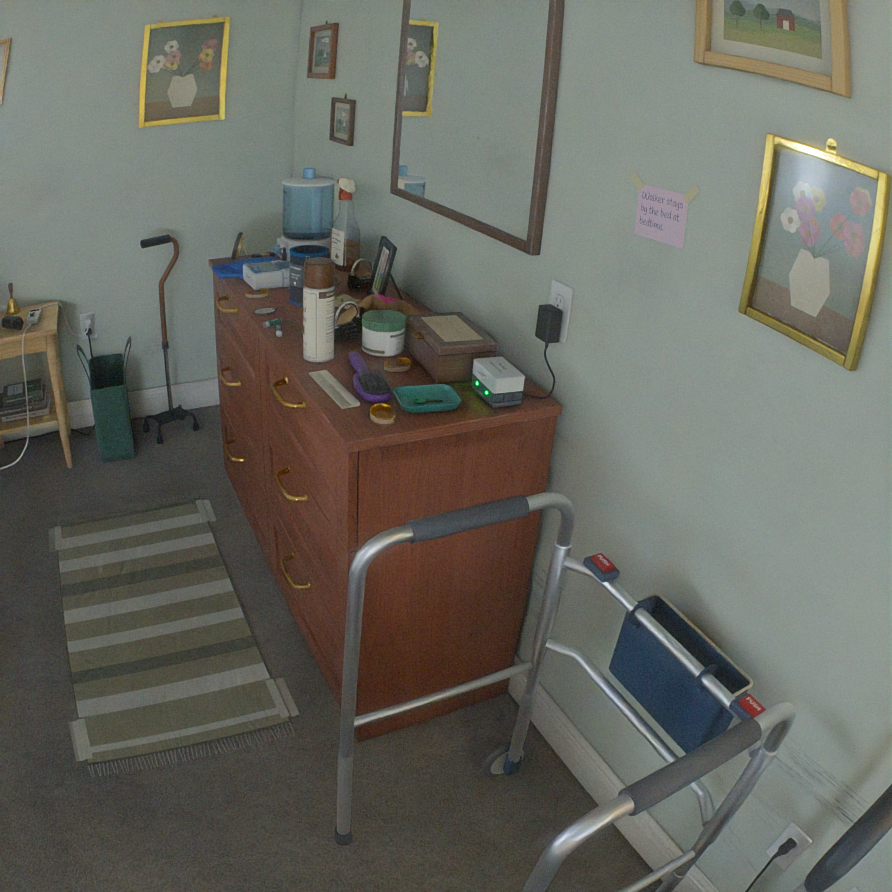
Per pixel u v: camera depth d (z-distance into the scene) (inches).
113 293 108.57
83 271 104.25
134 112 95.71
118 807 54.95
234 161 107.77
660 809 53.29
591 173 49.52
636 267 47.50
